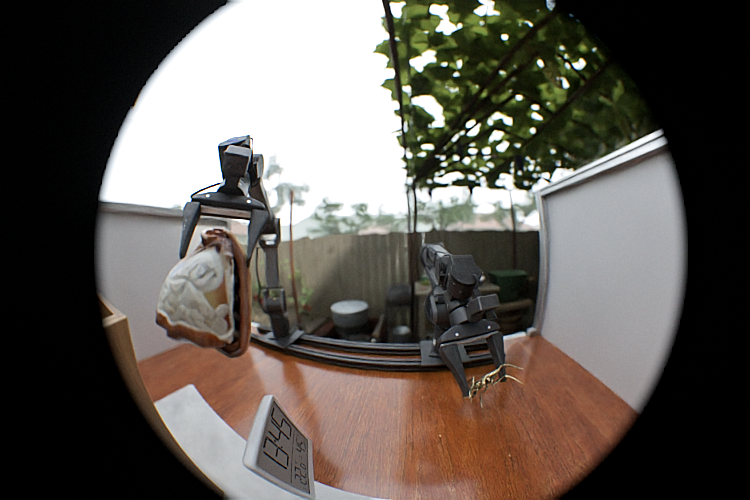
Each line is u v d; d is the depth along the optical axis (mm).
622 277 136
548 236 448
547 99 492
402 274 2408
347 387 353
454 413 248
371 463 138
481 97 726
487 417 211
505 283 1792
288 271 2619
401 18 235
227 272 128
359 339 2094
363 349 523
